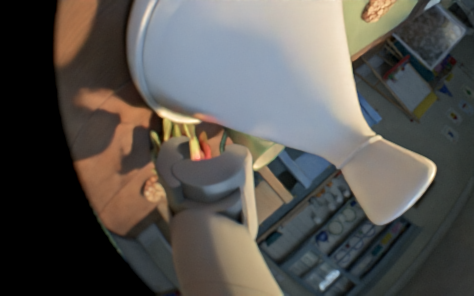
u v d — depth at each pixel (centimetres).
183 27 13.5
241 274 7.0
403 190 17.8
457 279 185.5
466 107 460.4
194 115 18.3
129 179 18.5
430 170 19.6
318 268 219.4
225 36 15.2
